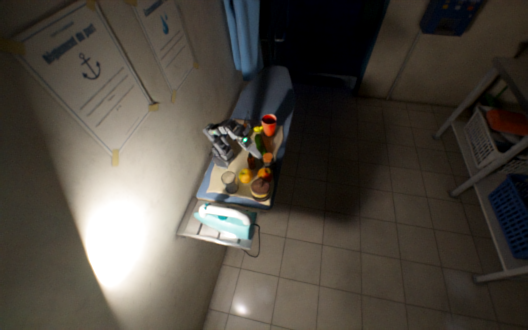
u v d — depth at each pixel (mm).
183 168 914
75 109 450
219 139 966
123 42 539
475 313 1458
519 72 1547
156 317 875
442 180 2061
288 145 2352
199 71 922
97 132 507
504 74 1564
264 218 1887
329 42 3601
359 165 2182
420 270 1623
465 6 1725
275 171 1082
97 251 555
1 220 357
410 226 1817
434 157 2217
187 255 1072
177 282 1010
